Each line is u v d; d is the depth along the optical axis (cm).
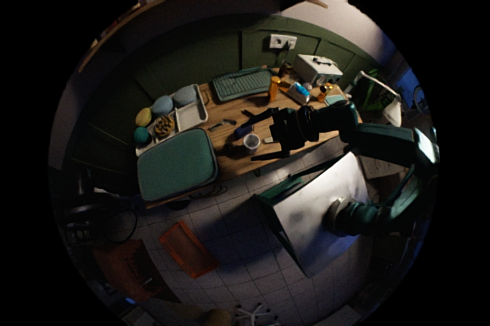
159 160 32.4
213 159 33.1
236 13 17.8
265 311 81.0
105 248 50.7
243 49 37.0
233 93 45.2
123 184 46.5
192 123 42.5
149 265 94.4
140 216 109.6
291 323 65.7
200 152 32.7
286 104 44.4
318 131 17.8
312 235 32.9
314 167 68.5
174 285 90.4
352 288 72.9
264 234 107.8
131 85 28.7
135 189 56.0
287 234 33.3
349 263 91.3
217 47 33.1
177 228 108.5
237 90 41.5
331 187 36.0
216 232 108.4
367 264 83.3
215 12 15.6
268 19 21.5
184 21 15.4
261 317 77.0
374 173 94.6
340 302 66.0
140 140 34.8
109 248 55.0
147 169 31.8
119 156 63.2
